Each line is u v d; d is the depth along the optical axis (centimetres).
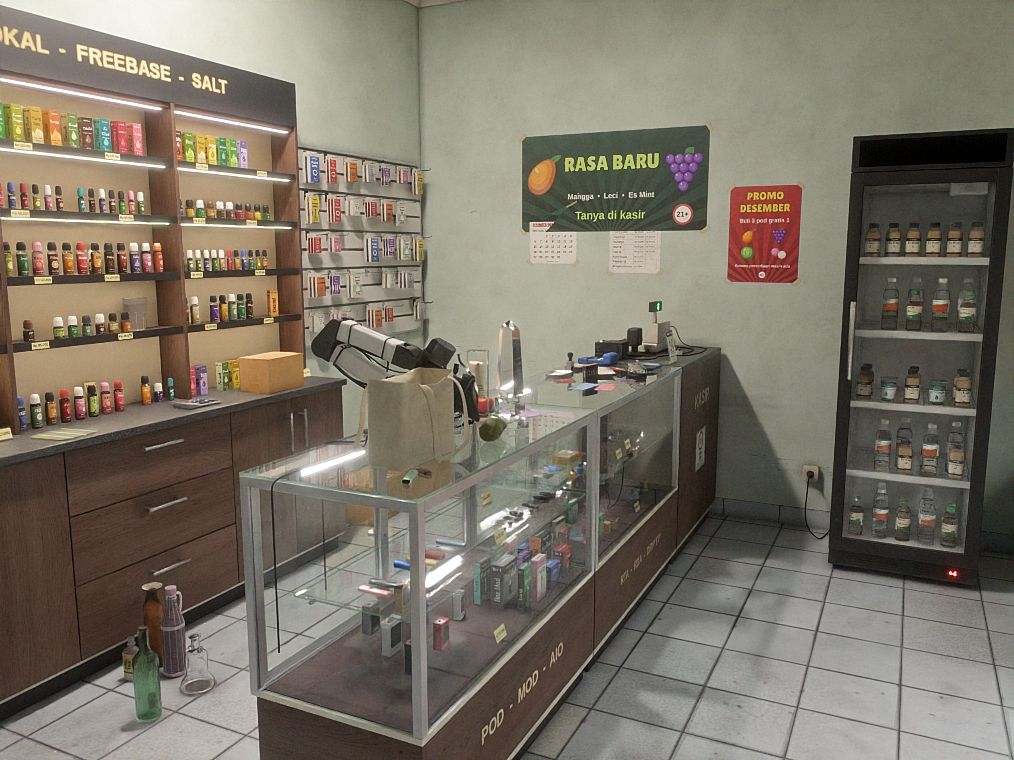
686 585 364.8
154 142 328.4
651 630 321.7
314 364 435.5
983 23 377.1
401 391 192.9
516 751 229.8
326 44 427.3
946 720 260.1
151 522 299.8
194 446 315.7
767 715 263.0
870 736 251.6
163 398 342.6
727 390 451.1
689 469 397.0
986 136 330.2
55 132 283.3
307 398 373.6
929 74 389.2
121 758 240.8
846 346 363.5
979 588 361.5
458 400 224.3
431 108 506.9
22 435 274.3
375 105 468.8
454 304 518.7
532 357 500.0
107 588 284.8
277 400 352.2
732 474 456.2
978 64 380.1
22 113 284.3
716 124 434.5
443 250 516.9
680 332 458.1
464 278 513.0
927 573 364.8
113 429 283.5
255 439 345.3
